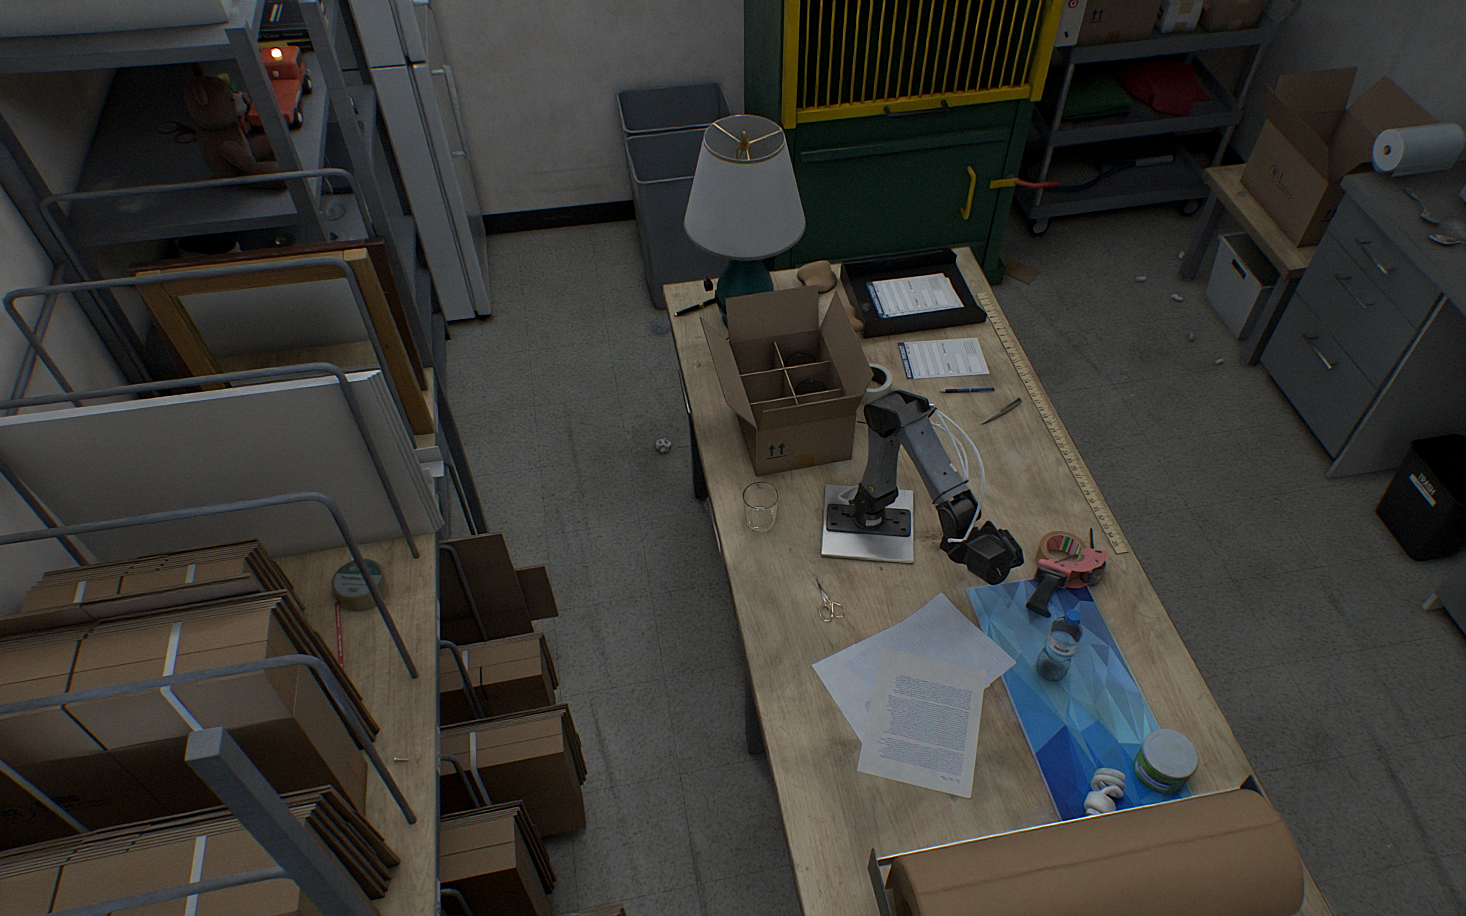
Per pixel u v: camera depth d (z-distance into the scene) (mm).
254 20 2070
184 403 1805
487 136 4204
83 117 2437
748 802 2920
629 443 3774
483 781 2458
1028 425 2628
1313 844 2877
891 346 2810
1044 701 2130
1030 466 2540
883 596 2290
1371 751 3055
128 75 2637
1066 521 2433
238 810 1062
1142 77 4370
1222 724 2111
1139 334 4186
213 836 1443
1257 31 4001
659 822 2881
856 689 2143
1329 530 3567
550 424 3829
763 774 2972
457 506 3577
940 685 2150
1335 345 3544
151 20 2020
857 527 2384
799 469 2523
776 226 2503
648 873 2794
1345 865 2843
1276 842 1699
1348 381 3510
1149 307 4291
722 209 2465
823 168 3769
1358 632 3311
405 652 1966
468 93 4056
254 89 2070
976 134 3768
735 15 4039
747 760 2999
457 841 2177
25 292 1896
